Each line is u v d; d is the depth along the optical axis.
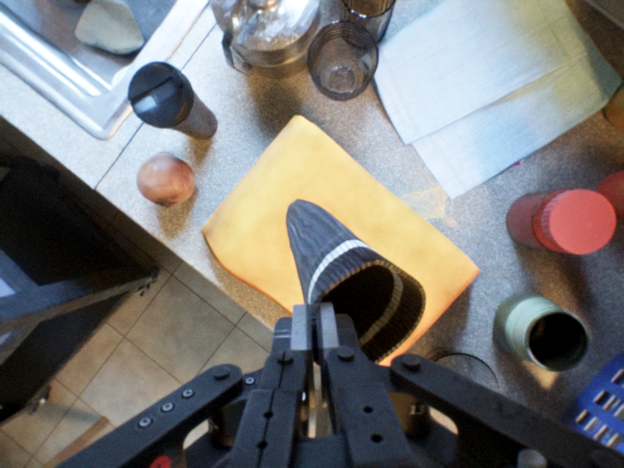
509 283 0.576
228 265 0.536
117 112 0.602
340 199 0.521
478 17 0.558
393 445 0.085
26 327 0.886
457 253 0.502
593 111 0.550
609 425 0.479
